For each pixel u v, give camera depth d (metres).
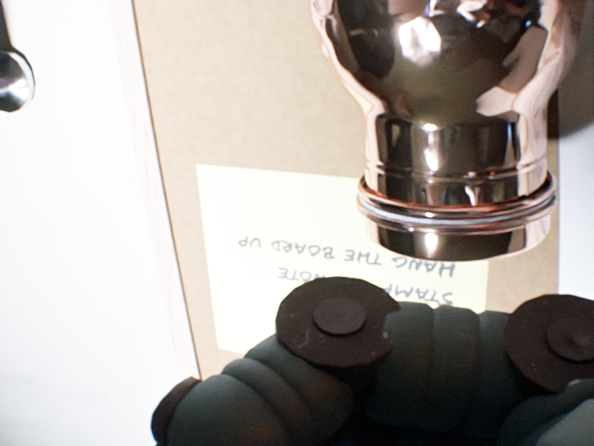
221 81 0.292
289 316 0.080
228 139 0.302
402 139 0.187
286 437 0.072
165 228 0.333
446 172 0.185
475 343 0.076
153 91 0.308
